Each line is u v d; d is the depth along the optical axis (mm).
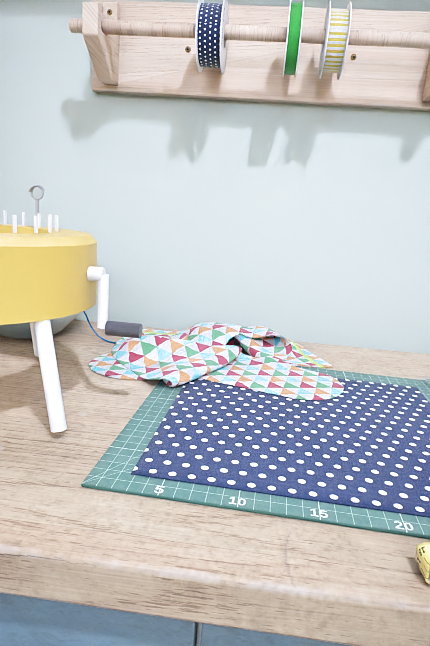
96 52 583
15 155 703
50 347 348
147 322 739
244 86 633
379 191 661
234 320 724
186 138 672
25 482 298
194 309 727
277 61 622
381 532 275
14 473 307
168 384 471
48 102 681
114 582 238
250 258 701
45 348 346
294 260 695
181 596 235
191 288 720
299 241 688
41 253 332
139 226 707
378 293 693
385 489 313
